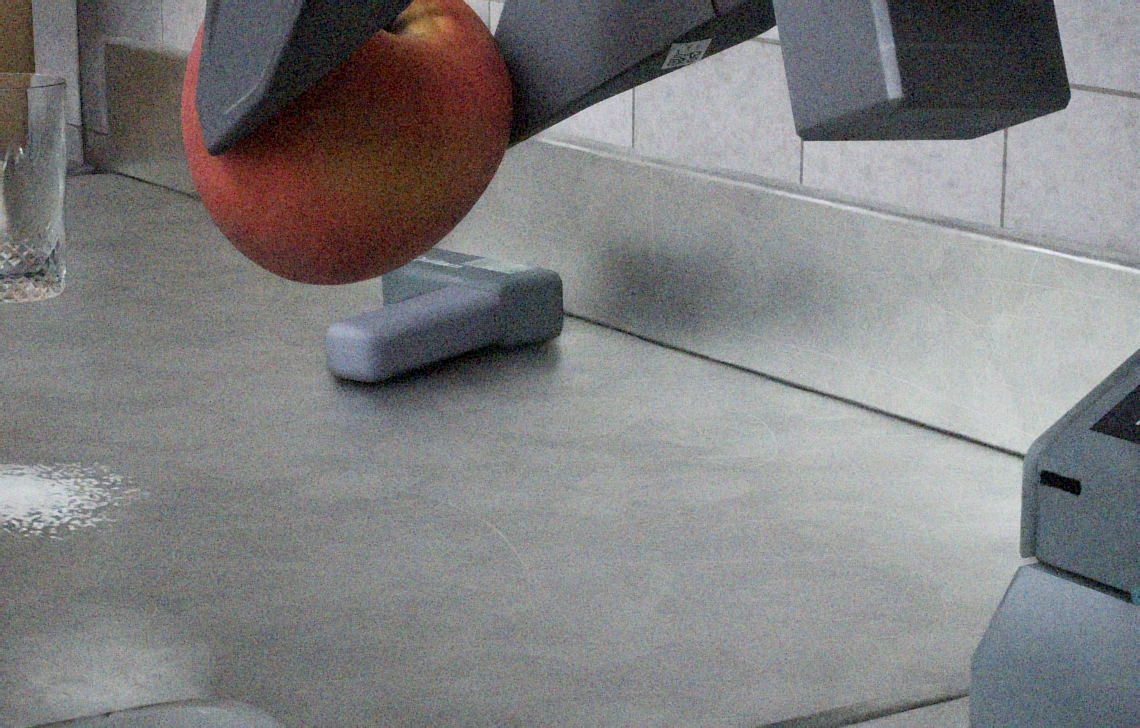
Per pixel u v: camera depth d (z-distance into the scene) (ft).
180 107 6.302
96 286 5.314
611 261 4.906
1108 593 2.421
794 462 4.047
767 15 1.727
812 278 4.428
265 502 3.829
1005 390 4.077
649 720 2.988
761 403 4.403
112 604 3.382
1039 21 1.428
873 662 3.178
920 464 4.039
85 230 5.908
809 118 1.392
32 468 4.004
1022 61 1.413
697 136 4.892
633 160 4.815
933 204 4.383
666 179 4.732
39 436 4.185
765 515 3.772
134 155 6.546
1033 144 4.175
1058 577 2.466
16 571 3.515
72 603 3.386
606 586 3.456
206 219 6.048
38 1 7.275
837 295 4.379
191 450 4.105
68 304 5.147
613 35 1.772
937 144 4.357
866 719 3.037
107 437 4.180
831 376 4.419
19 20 6.650
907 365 4.257
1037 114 1.440
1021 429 4.058
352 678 3.119
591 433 4.211
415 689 3.083
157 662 3.172
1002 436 4.095
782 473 3.987
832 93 1.379
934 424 4.223
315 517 3.756
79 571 3.514
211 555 3.583
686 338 4.742
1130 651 2.369
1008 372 4.066
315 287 5.313
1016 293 4.030
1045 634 2.446
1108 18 4.012
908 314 4.239
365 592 3.430
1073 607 2.437
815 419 4.301
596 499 3.848
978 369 4.121
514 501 3.837
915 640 3.256
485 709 3.021
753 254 4.551
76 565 3.540
